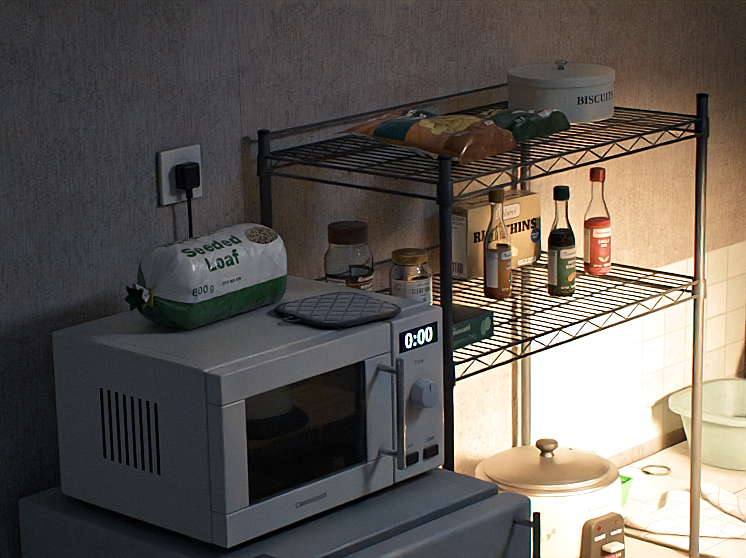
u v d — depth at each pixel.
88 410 3.023
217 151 3.365
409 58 3.651
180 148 3.297
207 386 2.831
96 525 3.021
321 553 2.884
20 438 3.173
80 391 3.027
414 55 3.659
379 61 3.599
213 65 3.330
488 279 3.558
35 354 3.168
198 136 3.331
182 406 2.876
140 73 3.226
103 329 3.048
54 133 3.127
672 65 4.202
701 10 4.242
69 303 3.199
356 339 2.988
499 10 3.800
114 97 3.197
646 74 4.145
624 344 4.236
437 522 2.994
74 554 3.066
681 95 4.240
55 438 3.222
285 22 3.427
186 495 2.908
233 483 2.859
